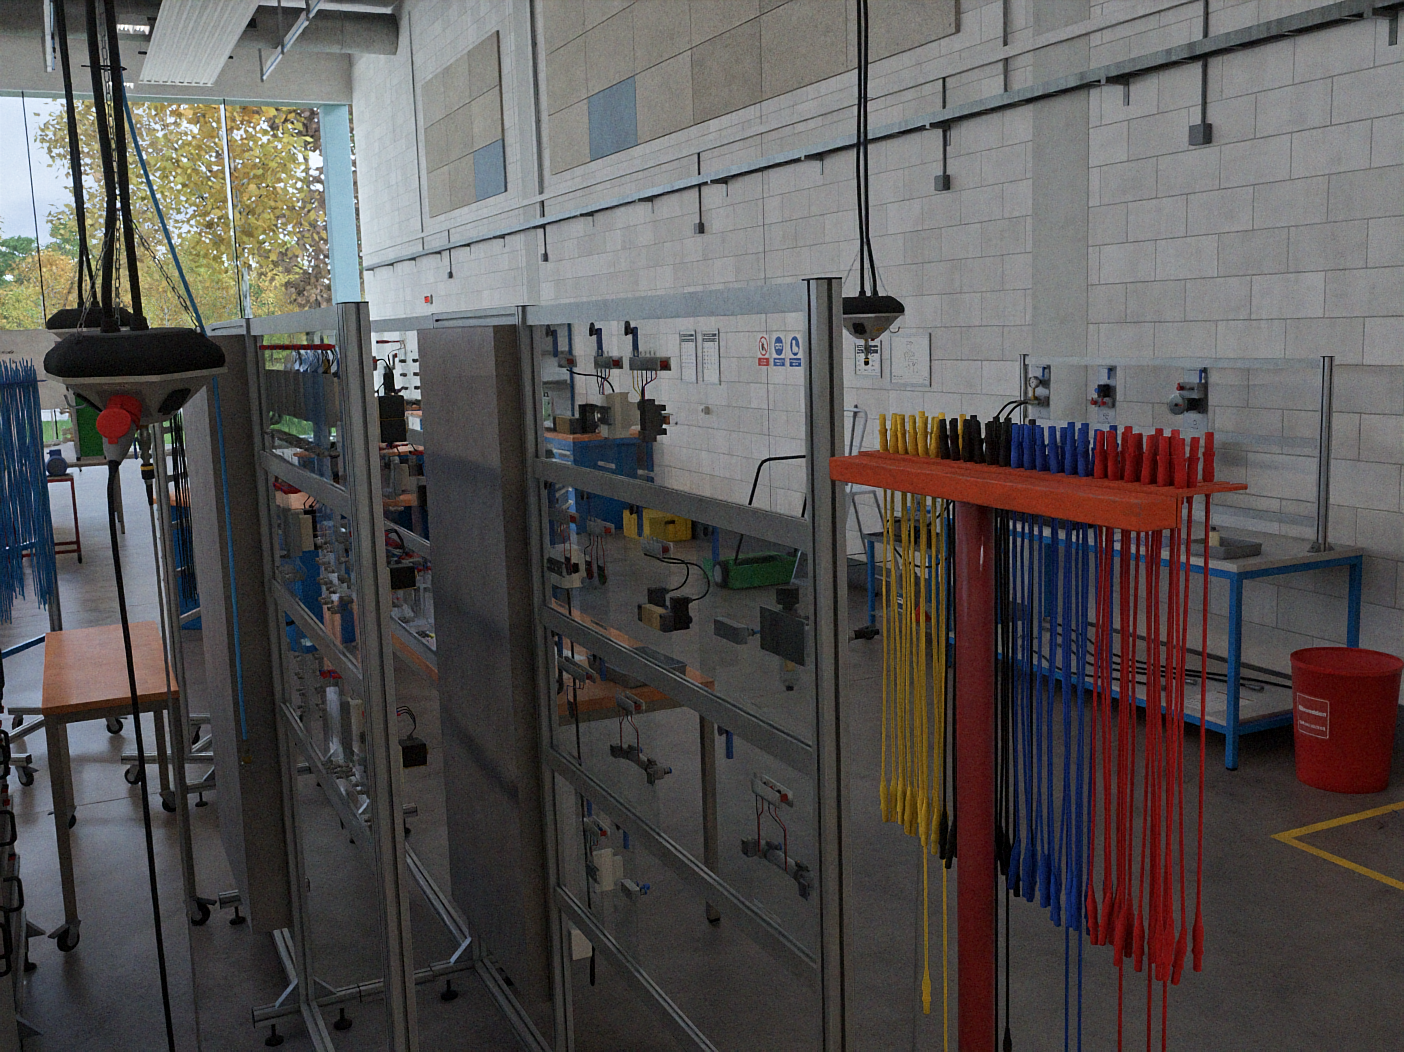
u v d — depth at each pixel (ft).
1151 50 21.487
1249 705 18.640
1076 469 4.188
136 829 17.124
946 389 27.311
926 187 27.304
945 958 5.366
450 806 12.069
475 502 10.393
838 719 6.098
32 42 69.171
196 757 18.628
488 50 52.257
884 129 27.703
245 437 11.190
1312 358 19.250
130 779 18.829
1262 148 19.707
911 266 28.033
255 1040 11.857
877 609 28.749
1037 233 24.349
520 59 49.251
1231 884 14.414
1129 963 12.737
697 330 37.712
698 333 37.670
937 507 23.849
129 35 60.751
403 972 7.727
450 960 12.525
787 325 33.029
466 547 10.756
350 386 7.185
